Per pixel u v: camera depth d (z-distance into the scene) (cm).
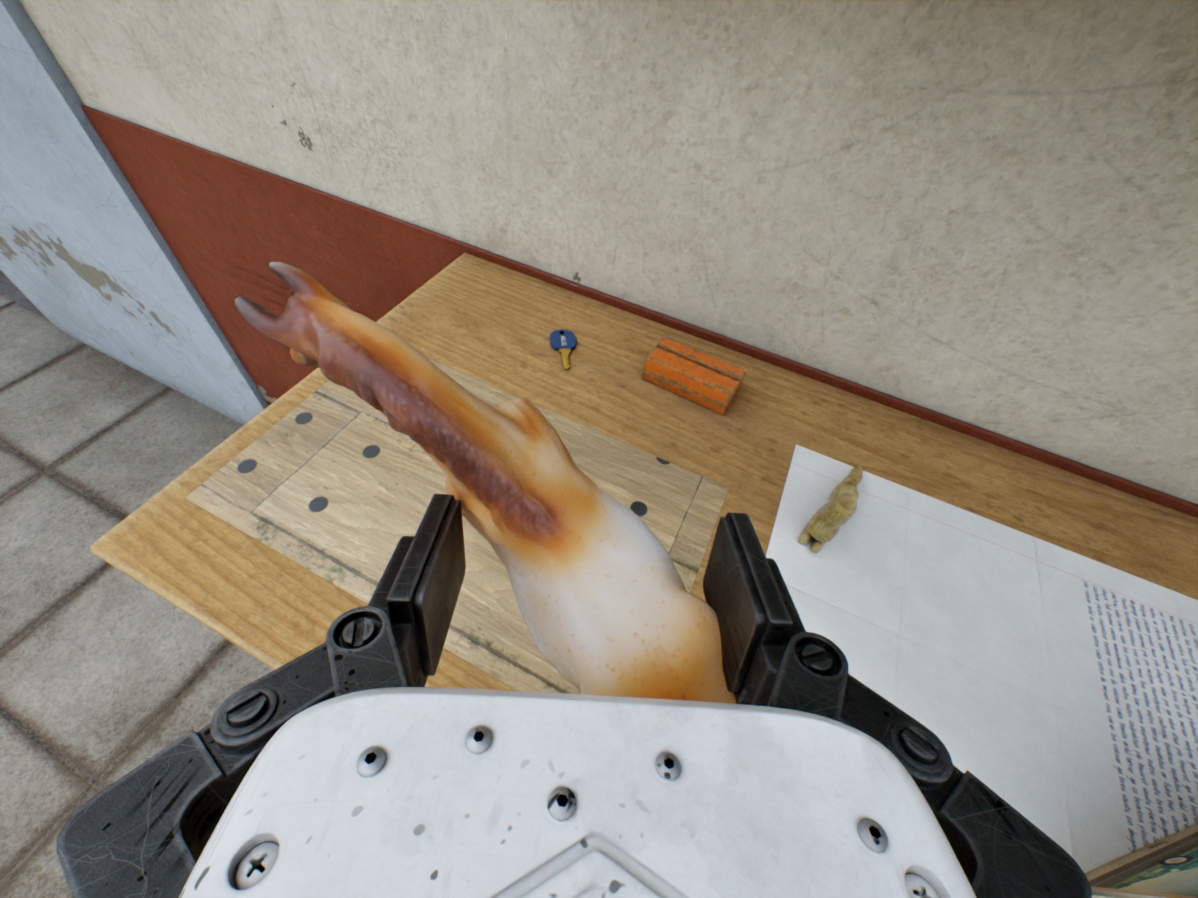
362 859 6.0
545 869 6.0
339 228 71.9
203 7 57.1
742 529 13.4
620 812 6.5
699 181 45.9
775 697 9.6
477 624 35.2
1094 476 47.9
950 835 8.8
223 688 107.8
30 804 93.7
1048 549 42.8
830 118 38.5
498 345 53.6
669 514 42.0
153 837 7.8
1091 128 32.8
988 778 31.8
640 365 53.4
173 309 114.9
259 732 9.0
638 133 45.4
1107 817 31.0
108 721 102.6
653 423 48.4
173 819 8.0
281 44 55.8
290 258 82.5
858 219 42.3
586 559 13.8
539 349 53.7
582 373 51.9
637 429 47.7
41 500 131.4
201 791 8.4
